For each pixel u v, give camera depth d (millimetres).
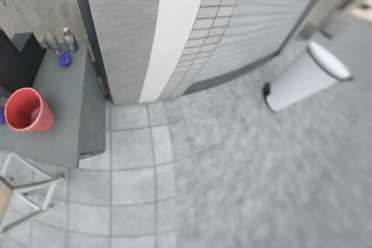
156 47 459
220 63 691
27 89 266
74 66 415
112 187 480
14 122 221
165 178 452
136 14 362
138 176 515
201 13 345
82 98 331
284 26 376
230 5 308
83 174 574
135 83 661
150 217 228
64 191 465
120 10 354
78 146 235
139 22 381
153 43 444
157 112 832
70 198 420
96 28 400
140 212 281
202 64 555
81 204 381
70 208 348
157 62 527
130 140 723
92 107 477
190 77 647
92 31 487
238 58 677
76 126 272
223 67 747
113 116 880
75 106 313
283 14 310
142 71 575
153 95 806
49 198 351
